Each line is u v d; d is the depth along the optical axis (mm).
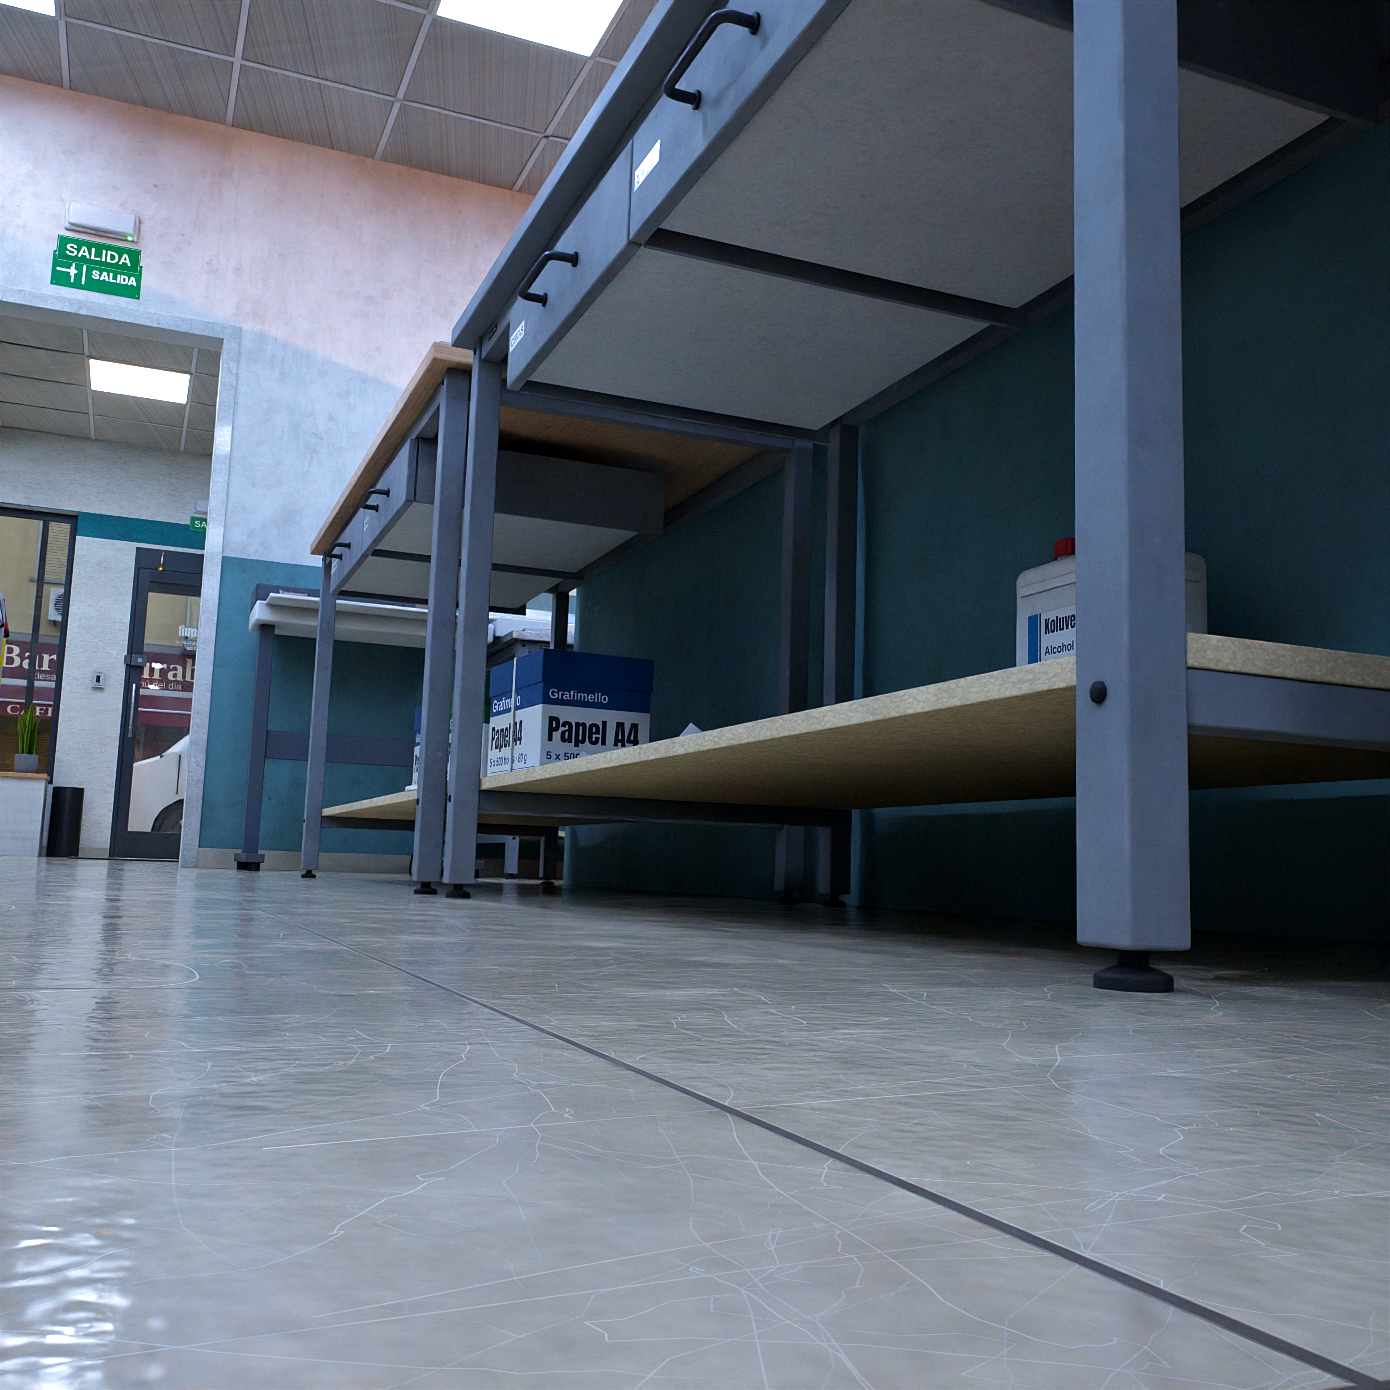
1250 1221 209
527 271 1881
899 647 2246
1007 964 836
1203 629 1452
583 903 1918
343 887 2454
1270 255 1555
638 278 1543
